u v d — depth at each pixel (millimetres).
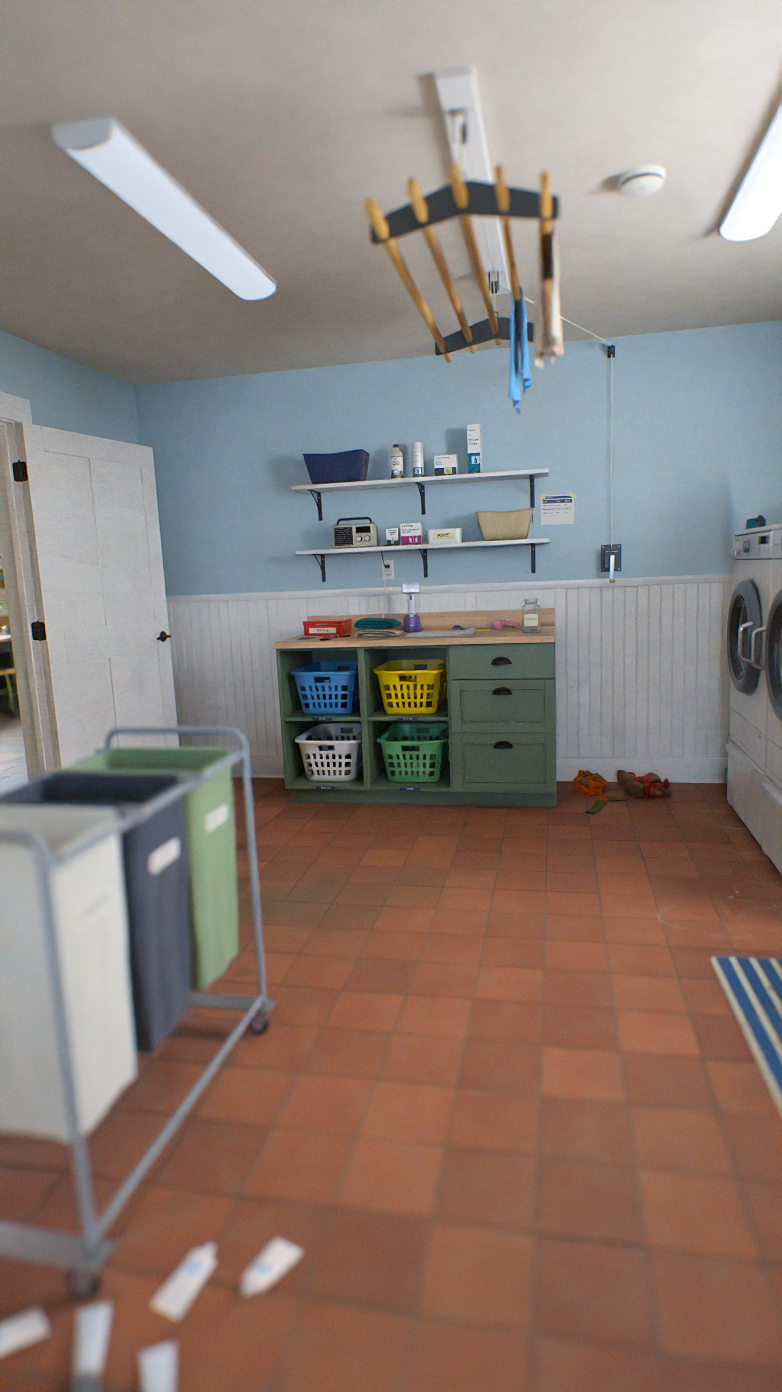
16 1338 1332
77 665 4033
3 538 3797
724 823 3758
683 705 4414
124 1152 1770
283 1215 1576
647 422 4209
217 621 4903
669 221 2768
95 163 2098
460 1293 1390
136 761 2110
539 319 2132
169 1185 1670
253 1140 1789
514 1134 1771
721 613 4294
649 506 4277
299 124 2068
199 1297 1405
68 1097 1339
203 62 1802
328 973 2519
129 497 4371
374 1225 1542
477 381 4351
